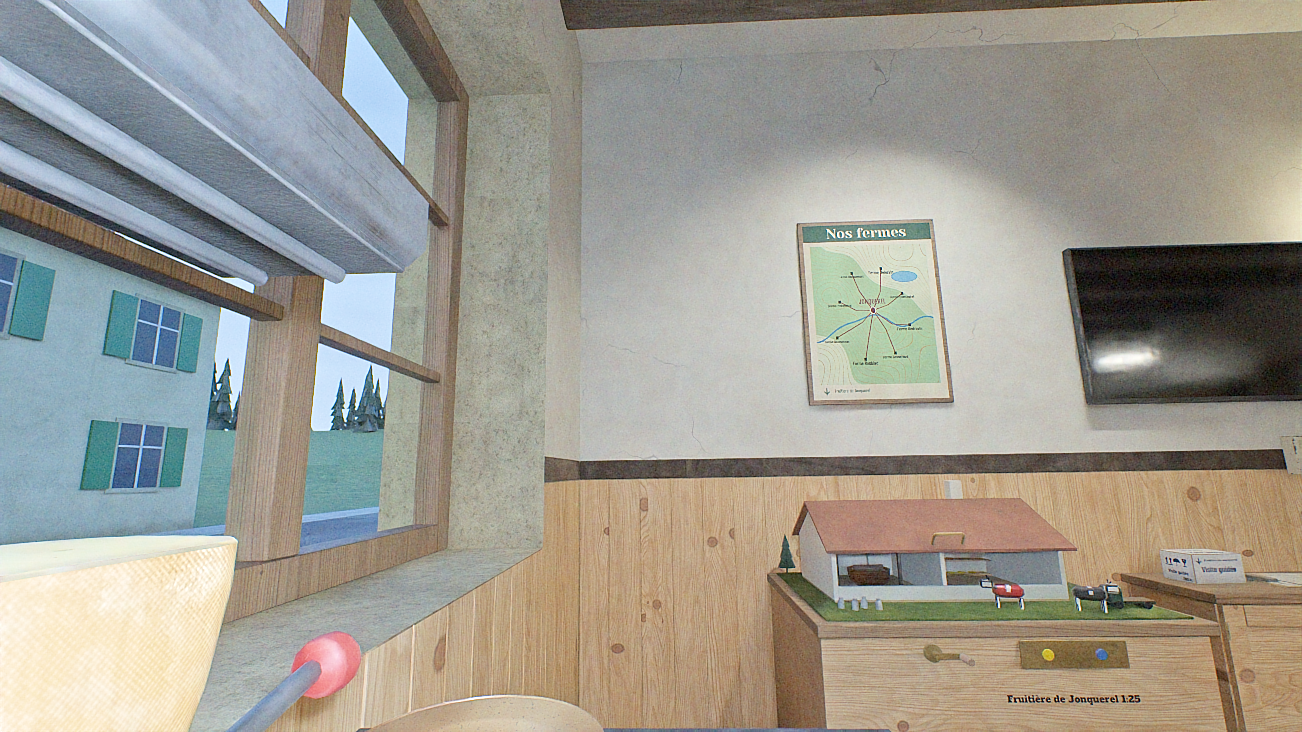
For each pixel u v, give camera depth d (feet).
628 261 7.339
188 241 0.683
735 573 6.582
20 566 0.396
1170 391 6.547
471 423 5.038
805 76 7.724
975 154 7.409
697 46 7.638
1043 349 6.902
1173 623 4.206
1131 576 6.218
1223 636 5.264
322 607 2.717
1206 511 6.483
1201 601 5.468
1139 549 6.438
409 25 4.462
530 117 5.578
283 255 0.711
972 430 6.760
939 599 4.906
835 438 6.811
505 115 5.593
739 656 6.415
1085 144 7.370
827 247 7.203
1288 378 6.518
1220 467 6.564
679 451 6.861
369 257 0.780
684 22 6.529
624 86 7.813
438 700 2.622
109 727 0.419
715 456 6.832
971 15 7.187
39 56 0.403
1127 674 4.206
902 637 4.266
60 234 1.845
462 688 2.921
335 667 0.832
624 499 6.783
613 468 6.857
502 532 4.851
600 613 6.556
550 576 5.086
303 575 2.940
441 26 4.765
